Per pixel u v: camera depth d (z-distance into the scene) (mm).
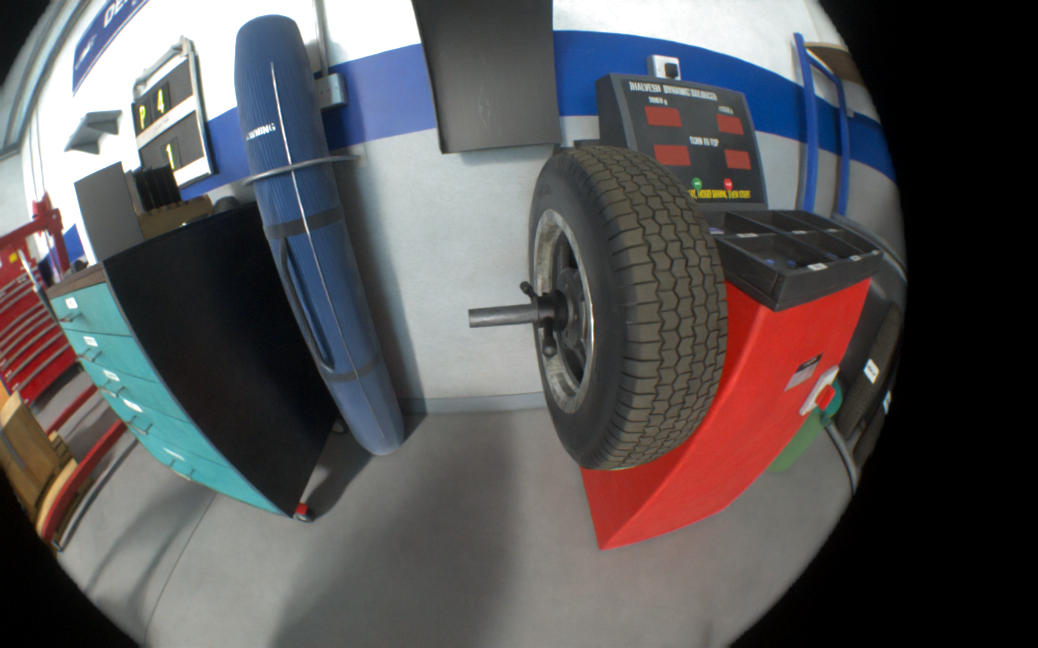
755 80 449
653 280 215
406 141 725
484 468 879
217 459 500
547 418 1026
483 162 728
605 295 261
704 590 252
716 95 384
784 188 567
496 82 550
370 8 568
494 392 1072
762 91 456
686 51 490
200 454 518
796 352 188
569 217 349
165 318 411
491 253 835
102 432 957
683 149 420
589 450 309
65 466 515
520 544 605
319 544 650
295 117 529
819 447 334
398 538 674
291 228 595
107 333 371
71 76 572
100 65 585
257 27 422
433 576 552
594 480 626
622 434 239
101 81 627
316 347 687
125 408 548
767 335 185
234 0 541
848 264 111
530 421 1031
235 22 579
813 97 308
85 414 1063
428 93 664
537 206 527
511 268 847
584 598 403
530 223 614
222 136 751
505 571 537
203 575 453
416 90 664
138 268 359
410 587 524
